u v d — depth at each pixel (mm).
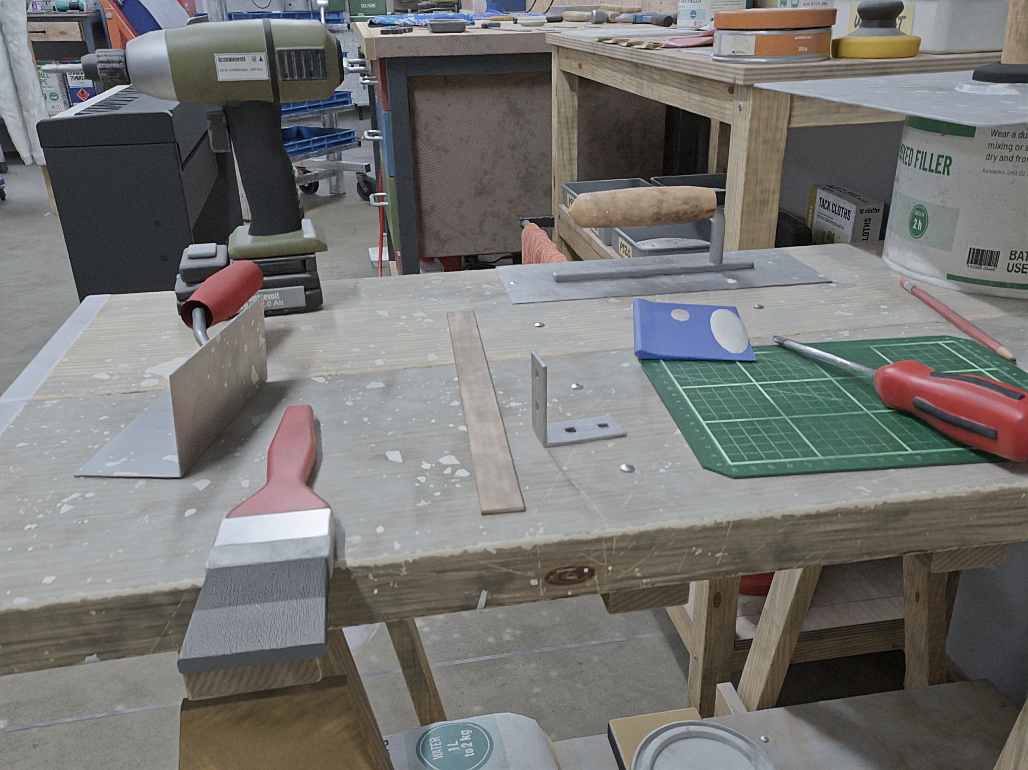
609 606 448
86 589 385
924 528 451
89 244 1942
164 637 396
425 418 532
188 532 424
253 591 359
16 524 434
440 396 561
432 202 1937
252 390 560
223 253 713
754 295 733
